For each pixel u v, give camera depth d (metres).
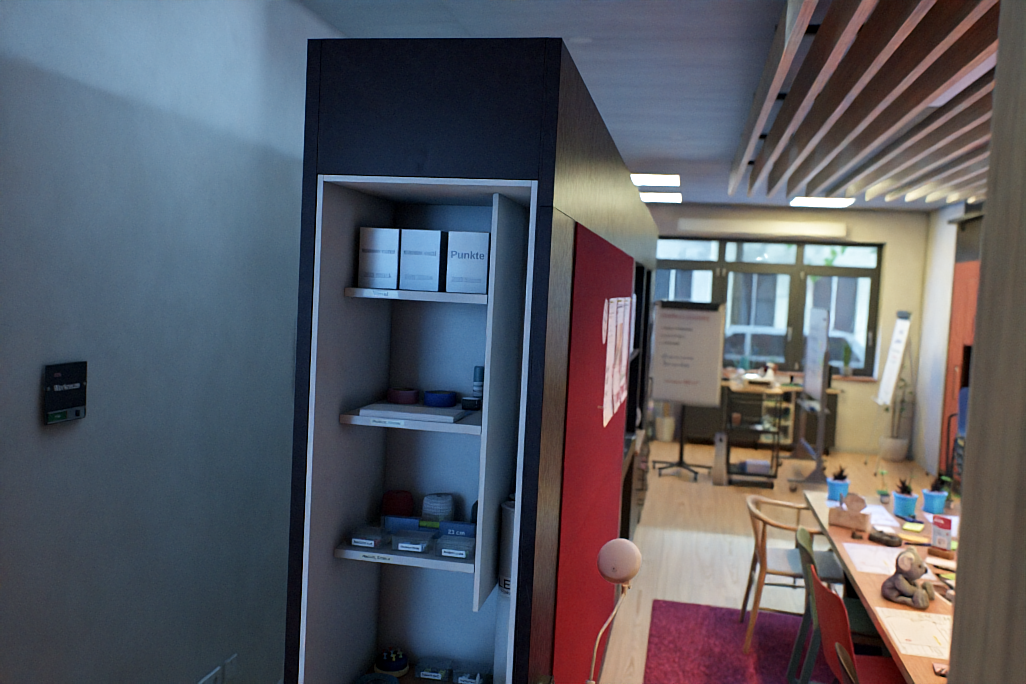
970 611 0.796
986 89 3.416
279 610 3.815
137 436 2.744
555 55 1.618
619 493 3.896
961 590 0.824
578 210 1.989
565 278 1.850
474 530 1.977
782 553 4.840
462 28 3.920
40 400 2.323
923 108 3.796
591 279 2.288
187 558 3.069
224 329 3.218
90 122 2.447
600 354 2.650
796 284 11.097
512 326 2.004
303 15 3.693
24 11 2.189
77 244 2.425
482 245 1.840
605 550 2.534
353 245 1.894
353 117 1.700
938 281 10.004
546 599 1.864
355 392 1.958
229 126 3.167
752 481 8.890
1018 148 0.748
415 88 1.673
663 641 4.656
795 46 2.962
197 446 3.087
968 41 3.089
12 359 2.218
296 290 3.785
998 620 0.727
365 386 2.017
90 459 2.533
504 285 1.891
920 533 4.285
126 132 2.602
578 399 2.167
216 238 3.126
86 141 2.436
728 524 7.168
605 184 2.538
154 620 2.897
